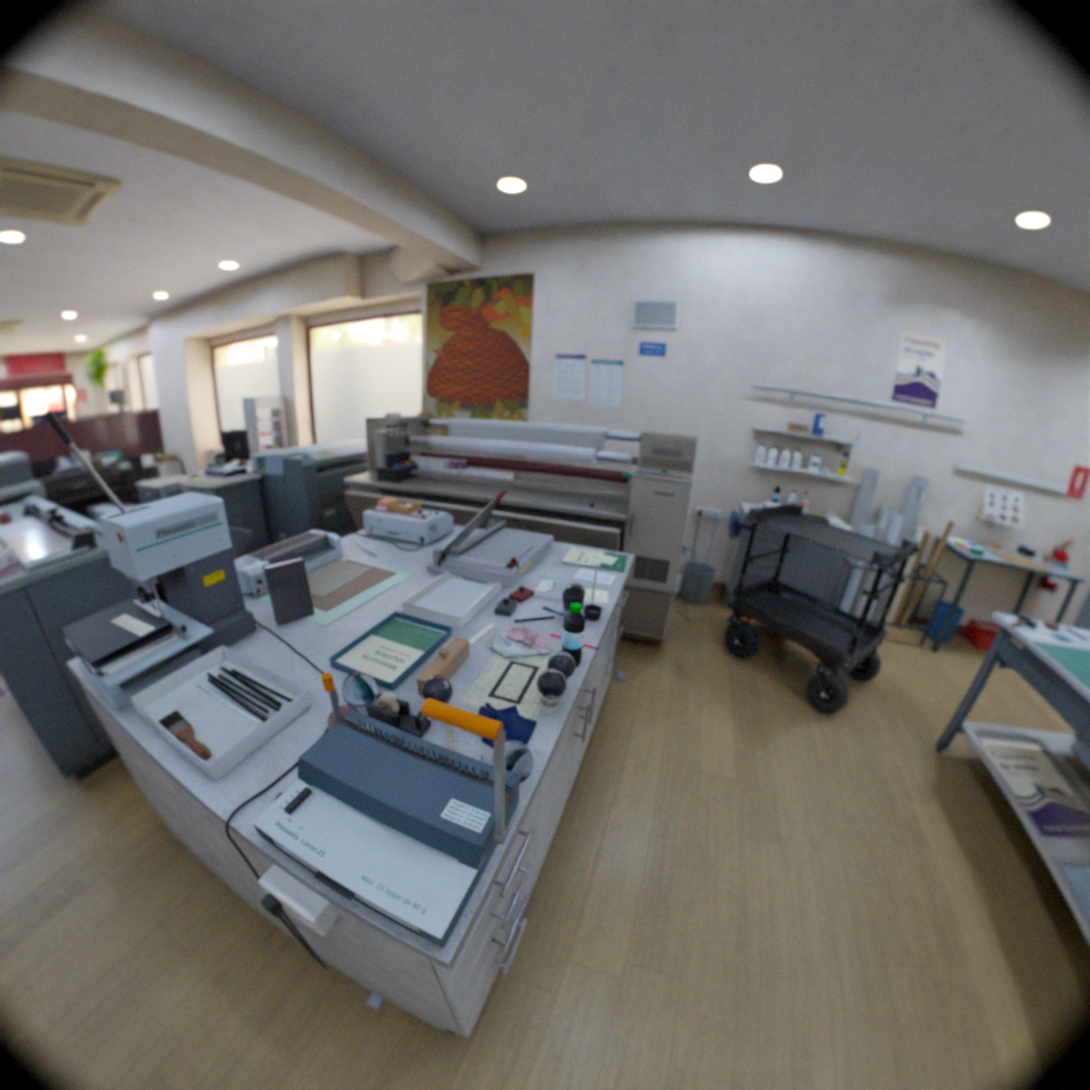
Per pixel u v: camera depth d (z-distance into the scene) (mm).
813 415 3054
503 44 1182
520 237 3370
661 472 2543
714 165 1996
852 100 1162
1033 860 1058
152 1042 586
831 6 733
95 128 880
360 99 1482
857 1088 575
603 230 3121
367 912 515
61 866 947
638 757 1919
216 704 891
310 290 4035
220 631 1091
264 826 579
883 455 2930
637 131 1773
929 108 1023
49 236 1951
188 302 4824
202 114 1097
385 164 2153
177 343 5177
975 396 2473
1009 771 1327
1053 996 565
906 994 781
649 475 2400
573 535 2536
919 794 1543
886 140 1339
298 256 3732
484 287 3640
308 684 1019
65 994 586
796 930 1076
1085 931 608
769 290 2850
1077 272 1628
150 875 1058
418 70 1320
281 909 577
